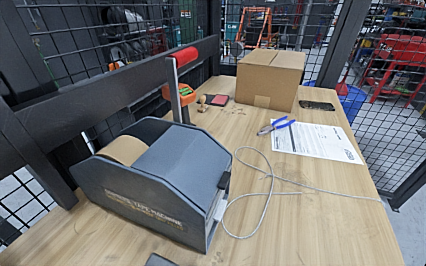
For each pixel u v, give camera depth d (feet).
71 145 1.605
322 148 2.015
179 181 0.901
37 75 1.294
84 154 1.773
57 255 1.170
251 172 1.742
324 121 2.481
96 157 0.986
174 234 1.157
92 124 1.468
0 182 5.337
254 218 1.365
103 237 1.260
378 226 1.303
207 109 2.788
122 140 1.322
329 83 3.596
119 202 1.224
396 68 11.113
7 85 1.159
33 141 1.106
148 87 2.002
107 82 1.510
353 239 1.233
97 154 1.246
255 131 2.300
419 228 4.113
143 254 1.172
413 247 3.785
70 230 1.301
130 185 1.000
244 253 1.171
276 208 1.430
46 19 9.316
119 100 1.670
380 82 8.783
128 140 1.321
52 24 9.596
